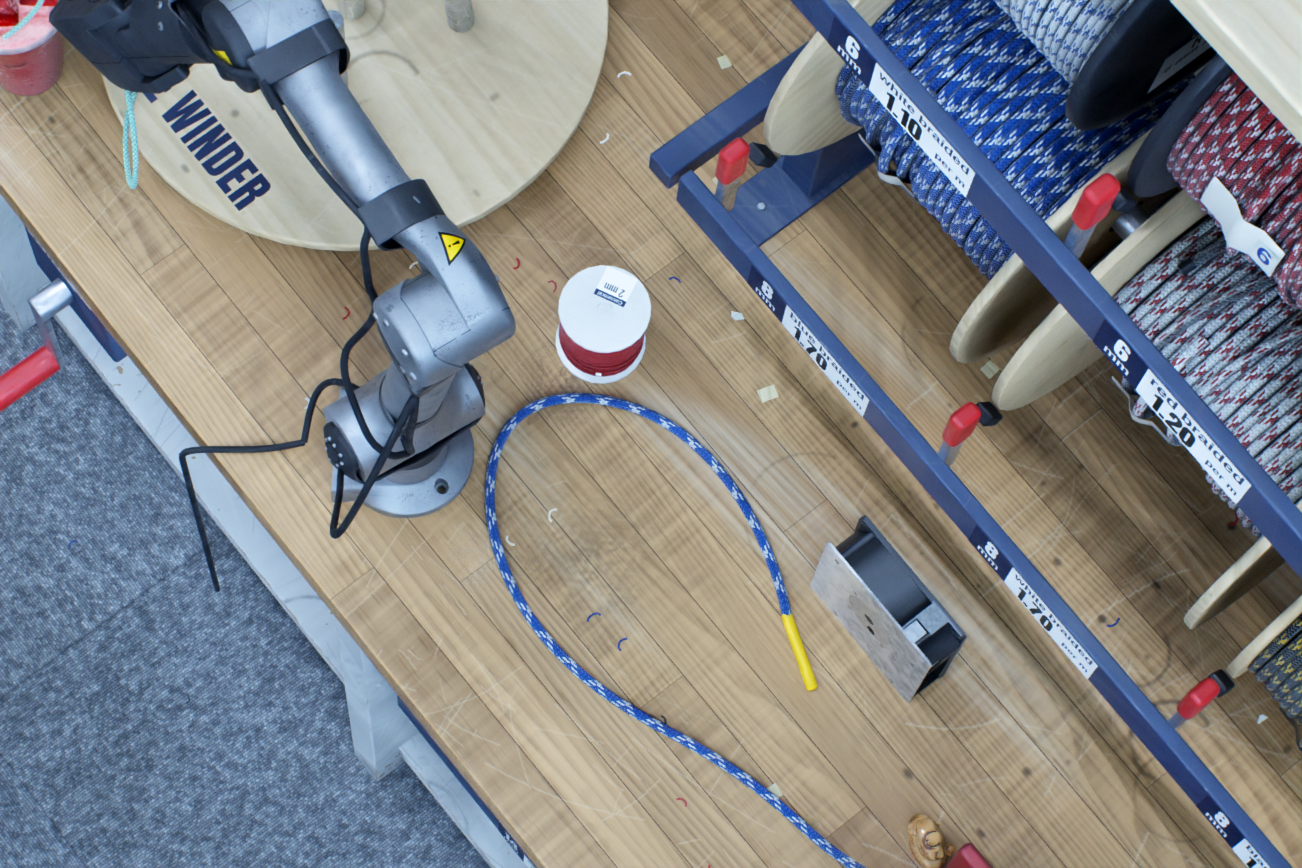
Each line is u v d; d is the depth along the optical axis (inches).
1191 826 95.72
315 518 97.44
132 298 99.42
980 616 97.51
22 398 135.33
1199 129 69.62
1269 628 80.22
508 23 101.27
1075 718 96.63
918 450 87.22
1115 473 99.22
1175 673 97.24
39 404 135.28
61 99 101.46
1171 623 97.75
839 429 99.22
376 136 79.78
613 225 101.02
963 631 92.38
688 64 102.95
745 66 103.03
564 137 100.11
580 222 100.99
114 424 135.17
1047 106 82.98
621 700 95.80
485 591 96.97
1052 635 87.18
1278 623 79.90
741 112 90.87
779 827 95.10
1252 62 61.06
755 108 90.93
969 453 99.18
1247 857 85.06
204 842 129.64
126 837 129.53
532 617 96.47
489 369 99.27
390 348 81.02
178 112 99.71
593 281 97.18
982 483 98.89
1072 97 71.30
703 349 99.84
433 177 99.45
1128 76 73.02
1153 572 98.24
